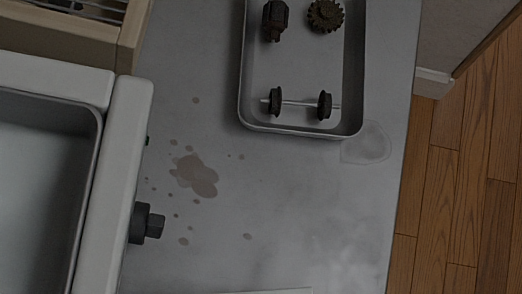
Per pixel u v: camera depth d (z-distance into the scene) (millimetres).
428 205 1604
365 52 641
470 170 1635
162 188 614
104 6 573
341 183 635
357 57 651
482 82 1689
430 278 1568
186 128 628
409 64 668
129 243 600
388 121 653
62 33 568
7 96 482
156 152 620
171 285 597
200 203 615
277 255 614
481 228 1608
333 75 655
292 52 655
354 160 641
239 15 658
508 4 1318
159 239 604
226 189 621
